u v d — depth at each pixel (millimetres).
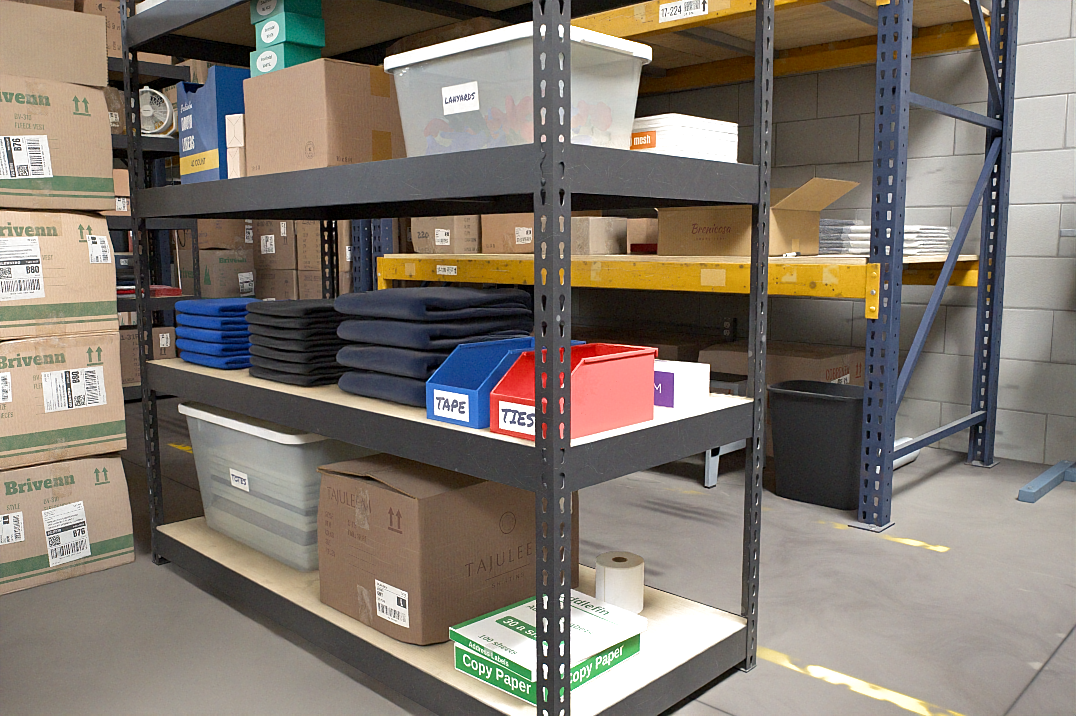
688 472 3357
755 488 1745
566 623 1359
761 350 1718
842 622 2017
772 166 4126
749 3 2815
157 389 2287
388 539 1691
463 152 1382
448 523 1680
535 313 1302
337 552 1822
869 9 3116
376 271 4345
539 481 1330
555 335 1285
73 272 2235
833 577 2291
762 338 1715
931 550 2485
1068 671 1768
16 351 2153
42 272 2181
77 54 2186
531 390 1502
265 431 2025
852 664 1813
